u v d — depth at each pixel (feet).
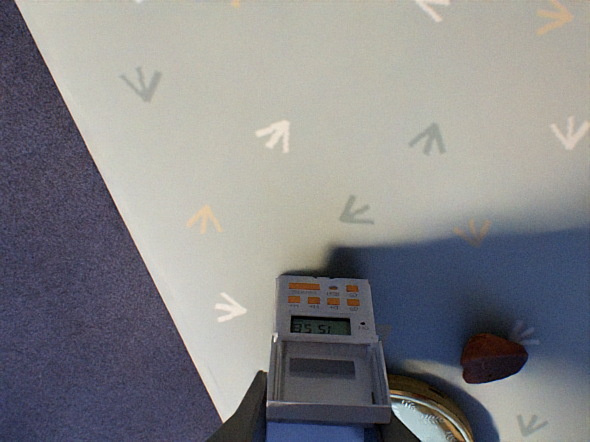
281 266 1.134
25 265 4.405
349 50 1.003
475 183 1.075
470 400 1.226
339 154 1.061
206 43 1.002
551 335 1.174
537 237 1.108
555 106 1.029
